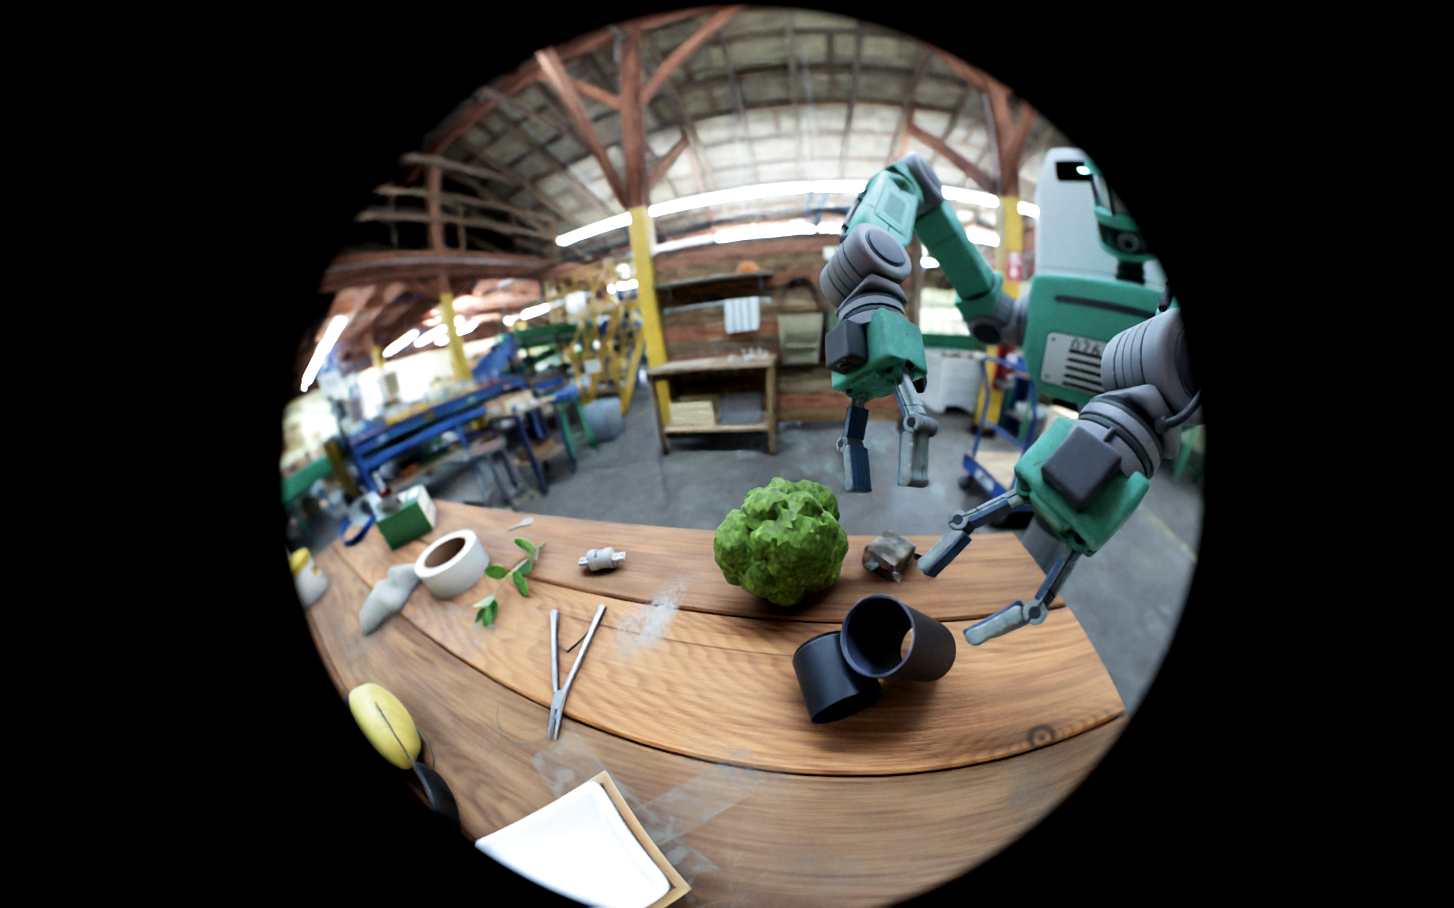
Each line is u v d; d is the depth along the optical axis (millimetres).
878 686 174
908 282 2255
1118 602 806
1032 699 158
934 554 186
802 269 2386
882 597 186
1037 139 1976
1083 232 315
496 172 3070
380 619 239
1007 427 2855
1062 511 118
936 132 2759
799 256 2333
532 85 1625
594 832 104
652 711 207
